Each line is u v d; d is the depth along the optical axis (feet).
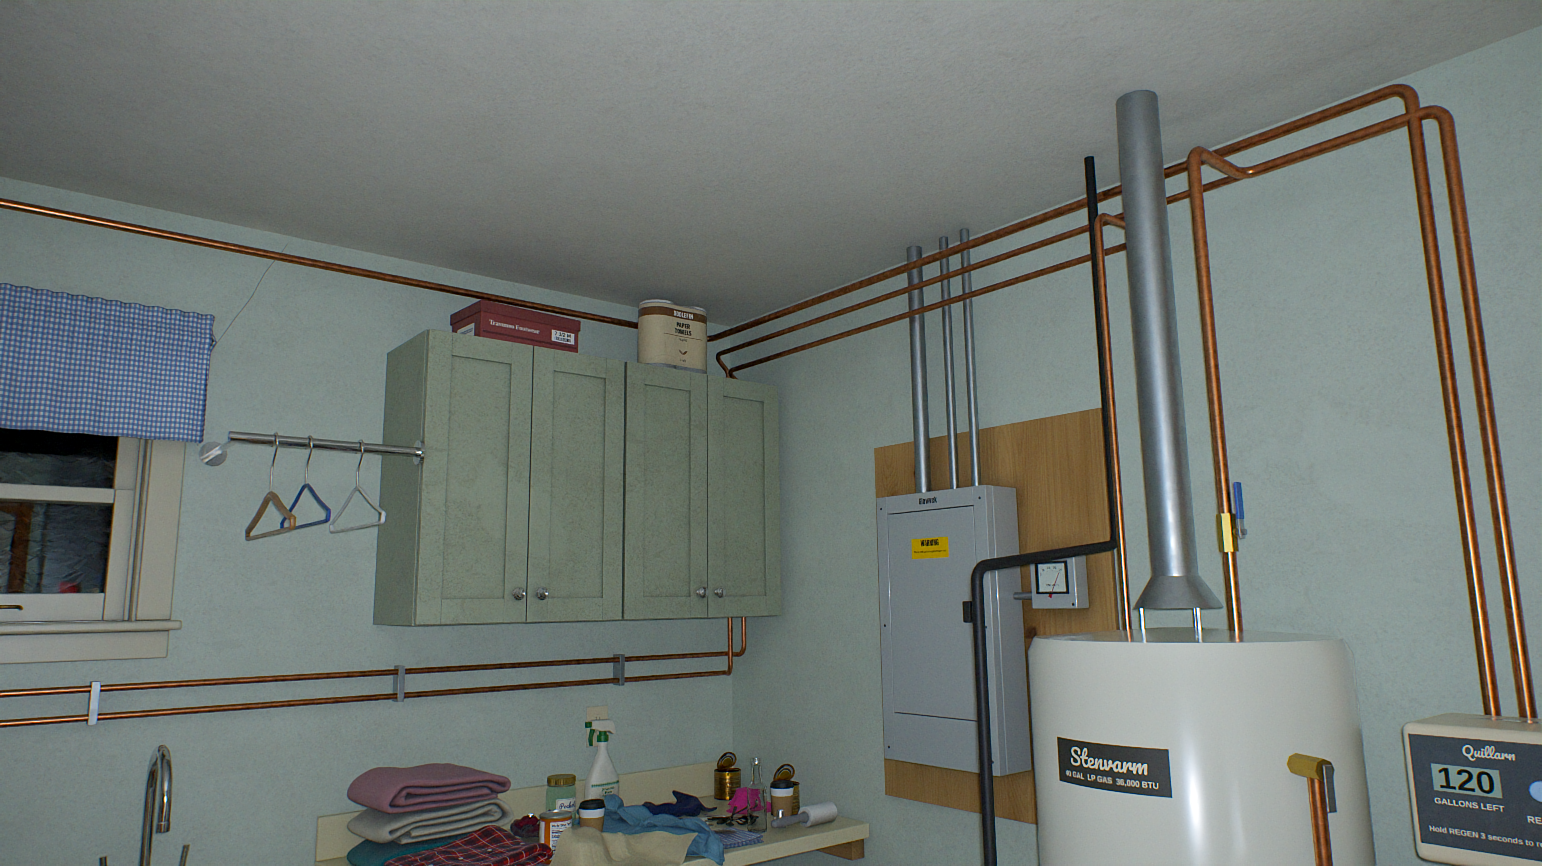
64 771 6.792
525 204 7.646
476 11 5.151
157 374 7.265
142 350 7.207
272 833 7.544
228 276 7.888
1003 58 5.670
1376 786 5.682
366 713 8.097
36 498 7.071
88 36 5.327
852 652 9.114
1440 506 5.567
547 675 9.154
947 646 7.668
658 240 8.445
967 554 7.600
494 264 8.984
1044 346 7.771
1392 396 5.810
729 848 7.814
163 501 7.343
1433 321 5.289
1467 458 5.487
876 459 9.026
